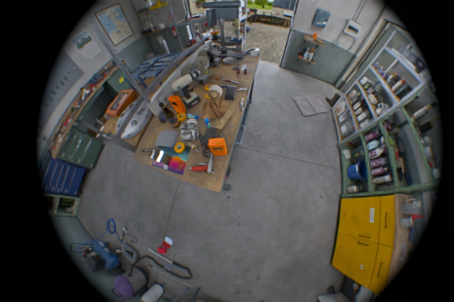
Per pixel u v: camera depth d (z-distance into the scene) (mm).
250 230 1197
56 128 697
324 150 1629
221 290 836
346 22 1045
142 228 1108
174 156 636
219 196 1364
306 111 1916
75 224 750
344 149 1531
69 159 836
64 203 725
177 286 806
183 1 1326
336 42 1460
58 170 663
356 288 478
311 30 1499
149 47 2321
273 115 1879
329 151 1622
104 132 712
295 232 1165
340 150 1631
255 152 1609
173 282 827
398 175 556
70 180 884
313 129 1787
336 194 1338
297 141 1687
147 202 1271
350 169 1312
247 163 1544
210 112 759
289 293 786
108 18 850
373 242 529
